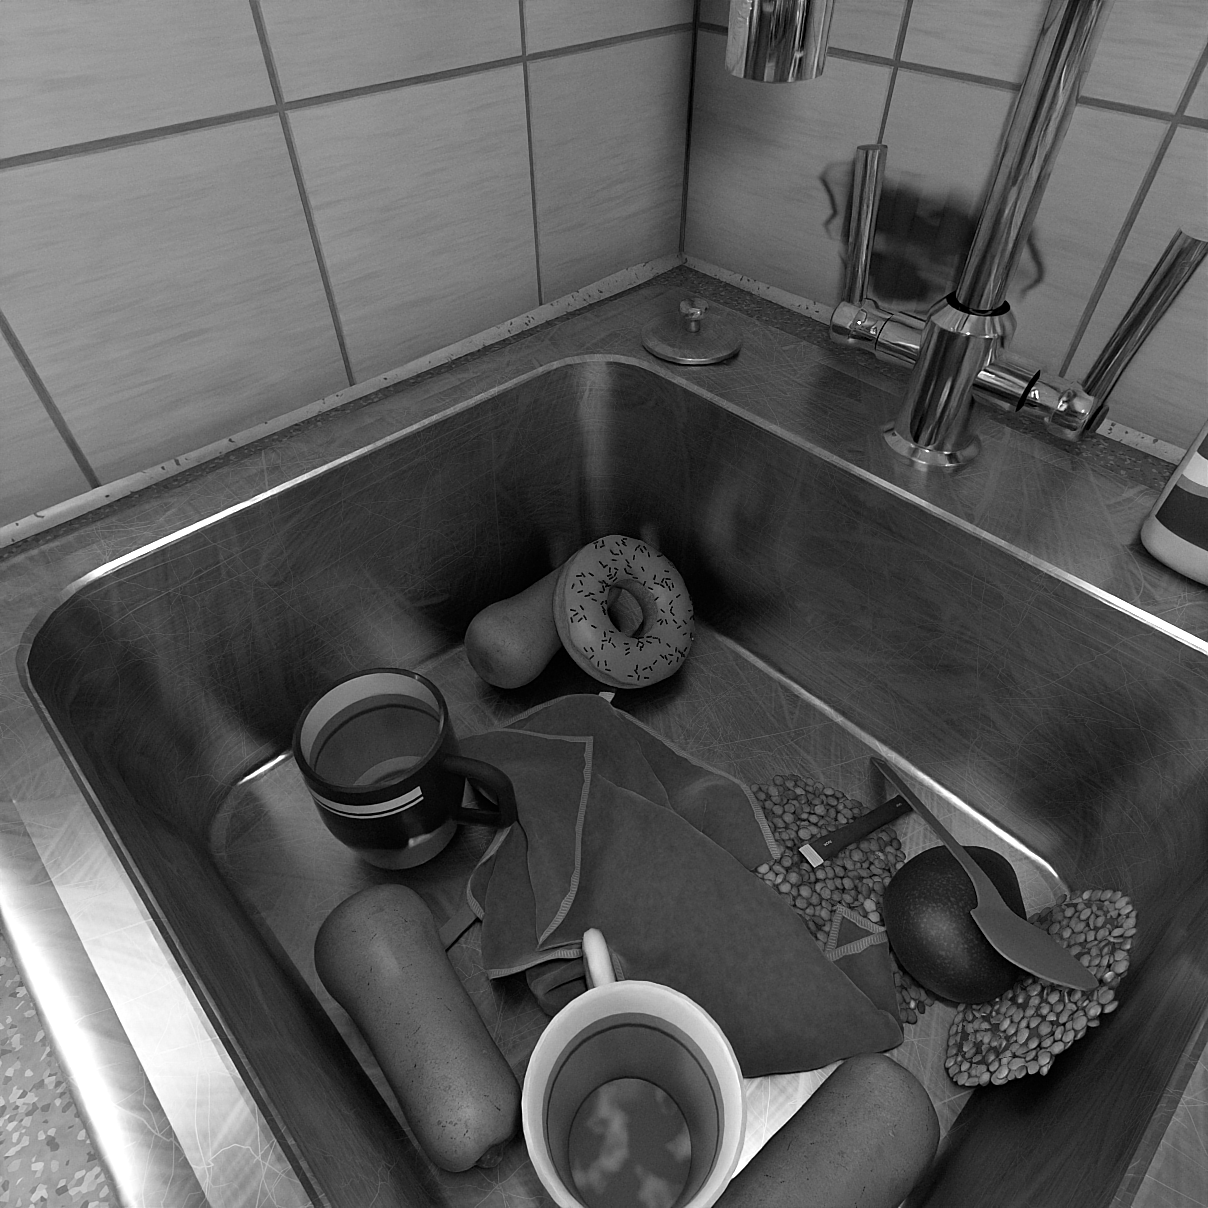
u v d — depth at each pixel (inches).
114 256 14.12
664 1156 13.74
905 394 16.69
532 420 20.32
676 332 20.43
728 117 21.01
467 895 16.62
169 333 15.42
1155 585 14.36
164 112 13.53
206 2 13.15
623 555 20.75
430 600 20.82
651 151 21.56
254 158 14.87
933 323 15.28
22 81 12.09
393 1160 12.93
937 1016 15.56
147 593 15.37
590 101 19.36
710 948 14.63
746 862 16.13
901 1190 12.46
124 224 13.97
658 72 20.34
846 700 20.21
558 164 19.67
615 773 19.05
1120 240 16.07
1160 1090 8.94
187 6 13.00
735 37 7.70
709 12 19.95
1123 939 13.08
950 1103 14.52
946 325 15.02
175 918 10.62
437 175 17.59
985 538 15.41
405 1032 13.57
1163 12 13.88
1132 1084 9.69
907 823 18.50
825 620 19.47
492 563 21.81
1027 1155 10.99
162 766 16.73
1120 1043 10.94
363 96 15.67
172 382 15.94
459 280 19.42
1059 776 16.60
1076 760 16.13
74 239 13.58
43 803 11.17
